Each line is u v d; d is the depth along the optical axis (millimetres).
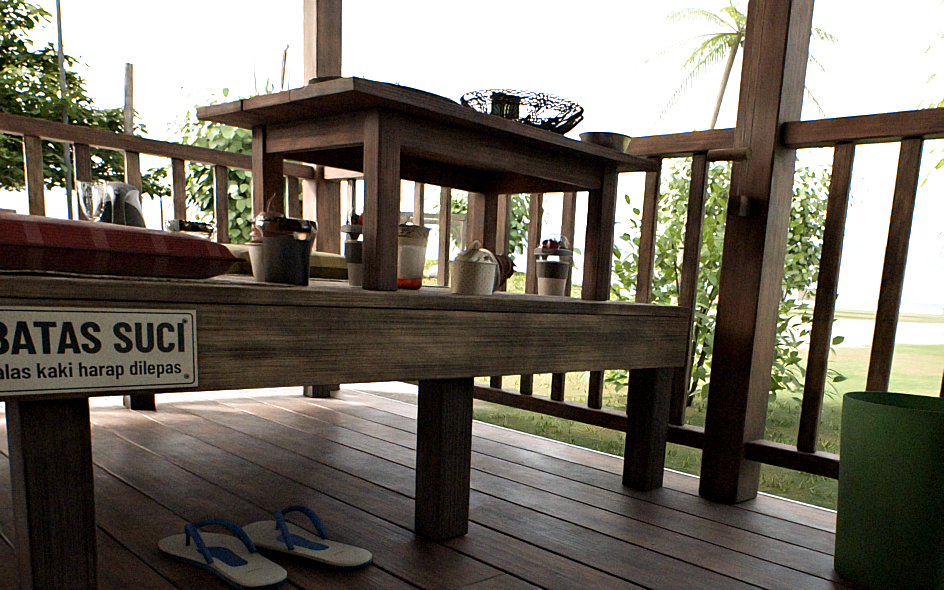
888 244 1474
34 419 871
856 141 1493
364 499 1565
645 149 1802
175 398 2548
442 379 1288
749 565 1332
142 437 1969
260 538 1263
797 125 1550
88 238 973
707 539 1459
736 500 1714
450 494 1344
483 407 2783
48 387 842
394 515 1475
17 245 902
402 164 1678
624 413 1970
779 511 1686
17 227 911
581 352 1478
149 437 1974
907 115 1409
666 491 1789
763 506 1717
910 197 1439
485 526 1451
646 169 1650
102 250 978
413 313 1181
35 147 2158
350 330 1107
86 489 923
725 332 1685
